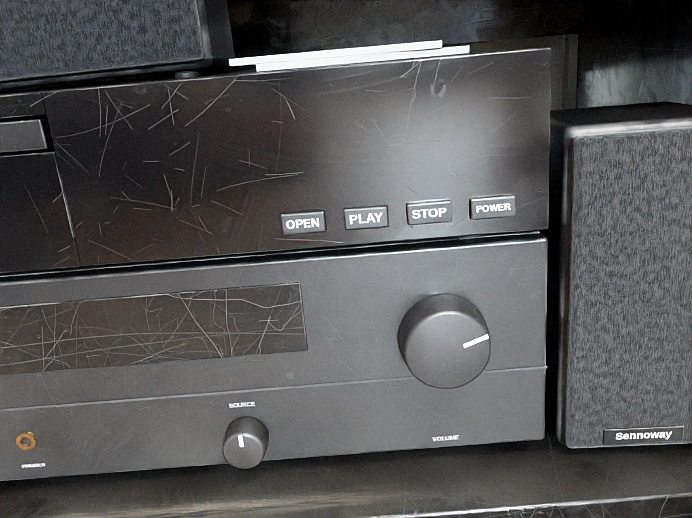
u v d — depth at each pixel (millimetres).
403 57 347
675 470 342
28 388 342
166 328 331
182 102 288
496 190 301
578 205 309
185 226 307
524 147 295
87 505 355
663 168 301
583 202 307
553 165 330
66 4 313
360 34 664
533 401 348
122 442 354
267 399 346
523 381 344
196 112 290
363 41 666
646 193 305
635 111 341
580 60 681
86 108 289
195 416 349
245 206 304
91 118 291
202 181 300
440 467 361
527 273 324
